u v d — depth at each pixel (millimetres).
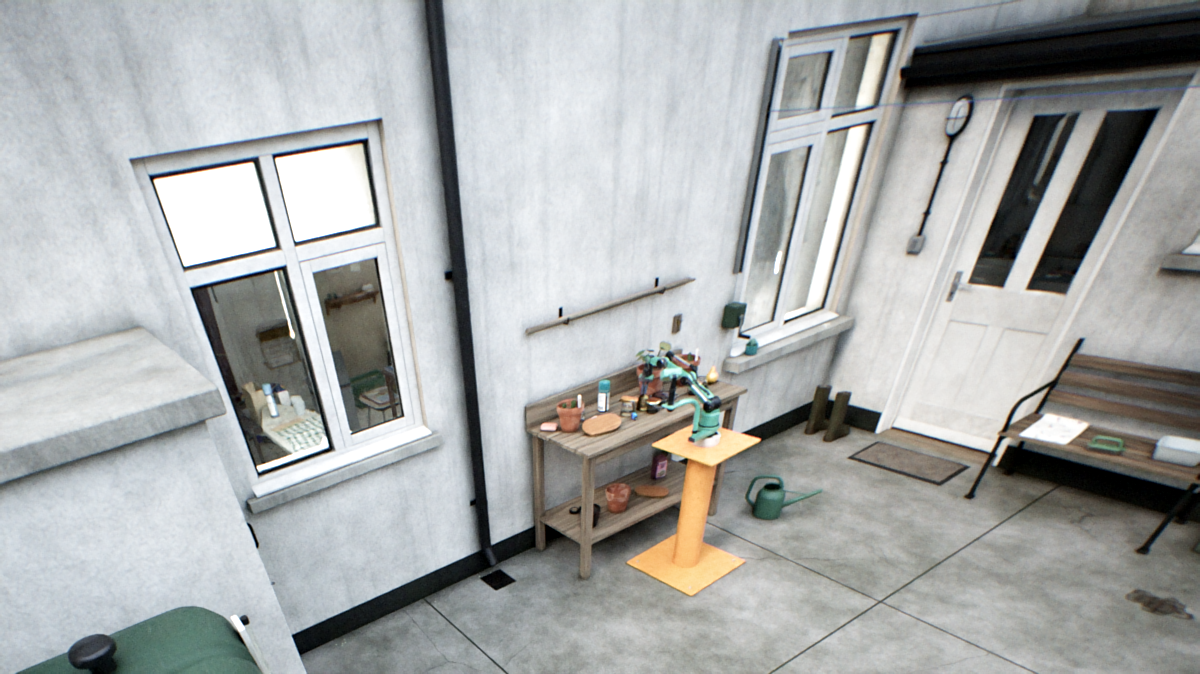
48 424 1606
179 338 2470
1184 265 3188
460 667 3418
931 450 4569
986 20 3834
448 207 2689
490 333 3187
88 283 2229
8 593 1734
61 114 1969
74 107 1976
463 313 2969
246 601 2150
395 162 2539
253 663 1603
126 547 1836
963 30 3778
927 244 4071
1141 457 3387
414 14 2310
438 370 3144
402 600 3853
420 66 2407
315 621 3588
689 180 3324
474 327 3121
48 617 1826
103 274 2238
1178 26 2884
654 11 2759
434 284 2896
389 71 2363
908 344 4417
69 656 1396
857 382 4810
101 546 1797
